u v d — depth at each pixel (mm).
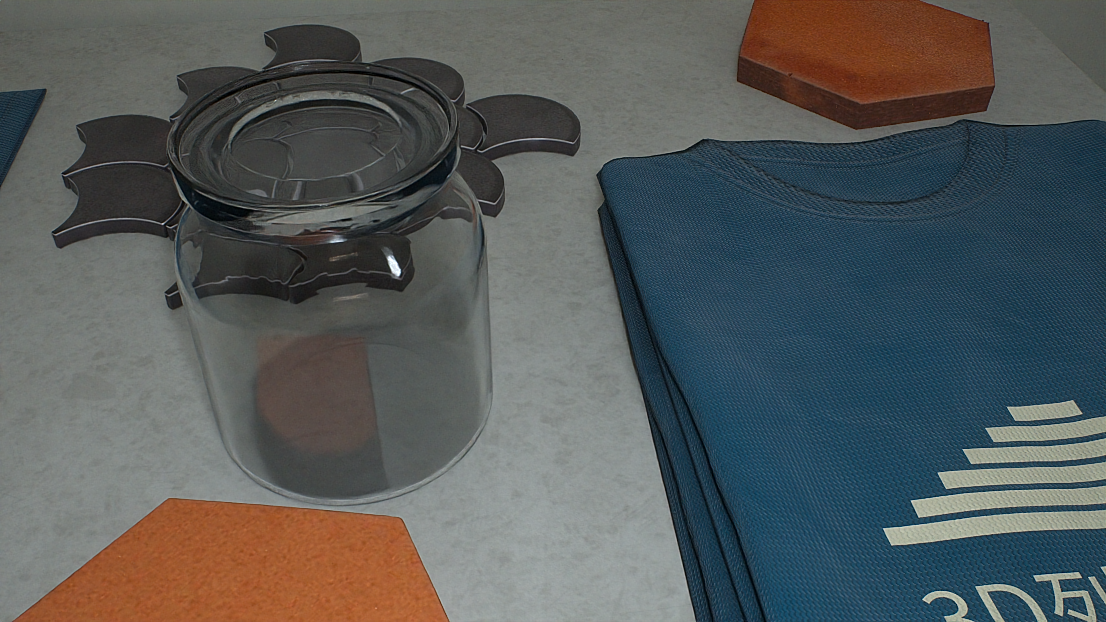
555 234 560
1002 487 380
